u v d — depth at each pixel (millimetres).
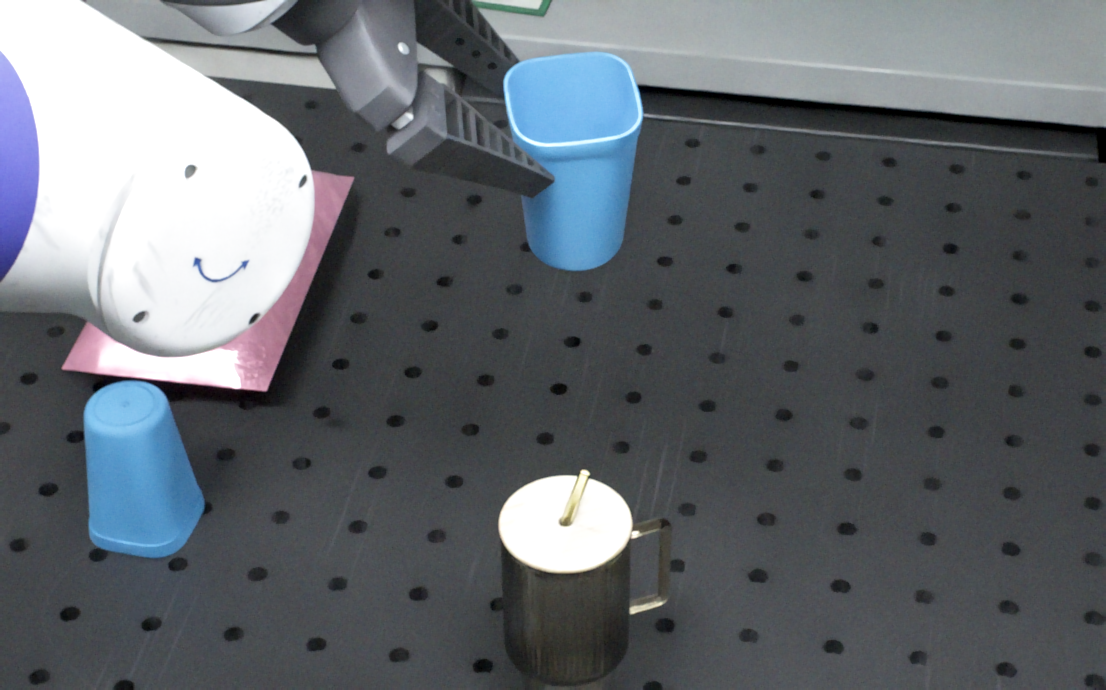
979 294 1550
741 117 1852
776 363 1493
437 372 1485
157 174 750
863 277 1564
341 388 1473
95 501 1339
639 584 1337
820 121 1847
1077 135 1831
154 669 1286
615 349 1504
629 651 1296
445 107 993
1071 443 1433
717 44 1819
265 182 785
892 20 1847
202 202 766
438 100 973
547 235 1077
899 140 1830
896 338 1513
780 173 1659
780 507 1387
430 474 1410
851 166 1666
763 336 1514
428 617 1316
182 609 1321
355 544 1362
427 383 1477
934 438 1436
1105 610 1322
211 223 774
